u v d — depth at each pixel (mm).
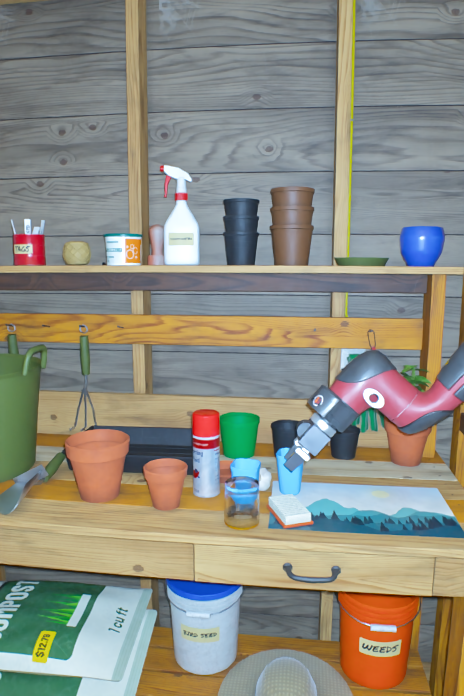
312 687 1370
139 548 1131
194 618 1464
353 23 1459
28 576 1930
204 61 1570
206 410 1255
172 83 1591
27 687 1357
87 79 1619
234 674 1499
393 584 1070
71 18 1595
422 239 1356
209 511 1172
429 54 1491
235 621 1526
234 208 1416
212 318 1581
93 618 1432
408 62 1502
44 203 1698
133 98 1526
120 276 1575
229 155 1605
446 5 1465
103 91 1619
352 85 1486
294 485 1238
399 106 1525
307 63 1536
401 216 1573
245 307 1674
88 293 1731
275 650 1597
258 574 1103
